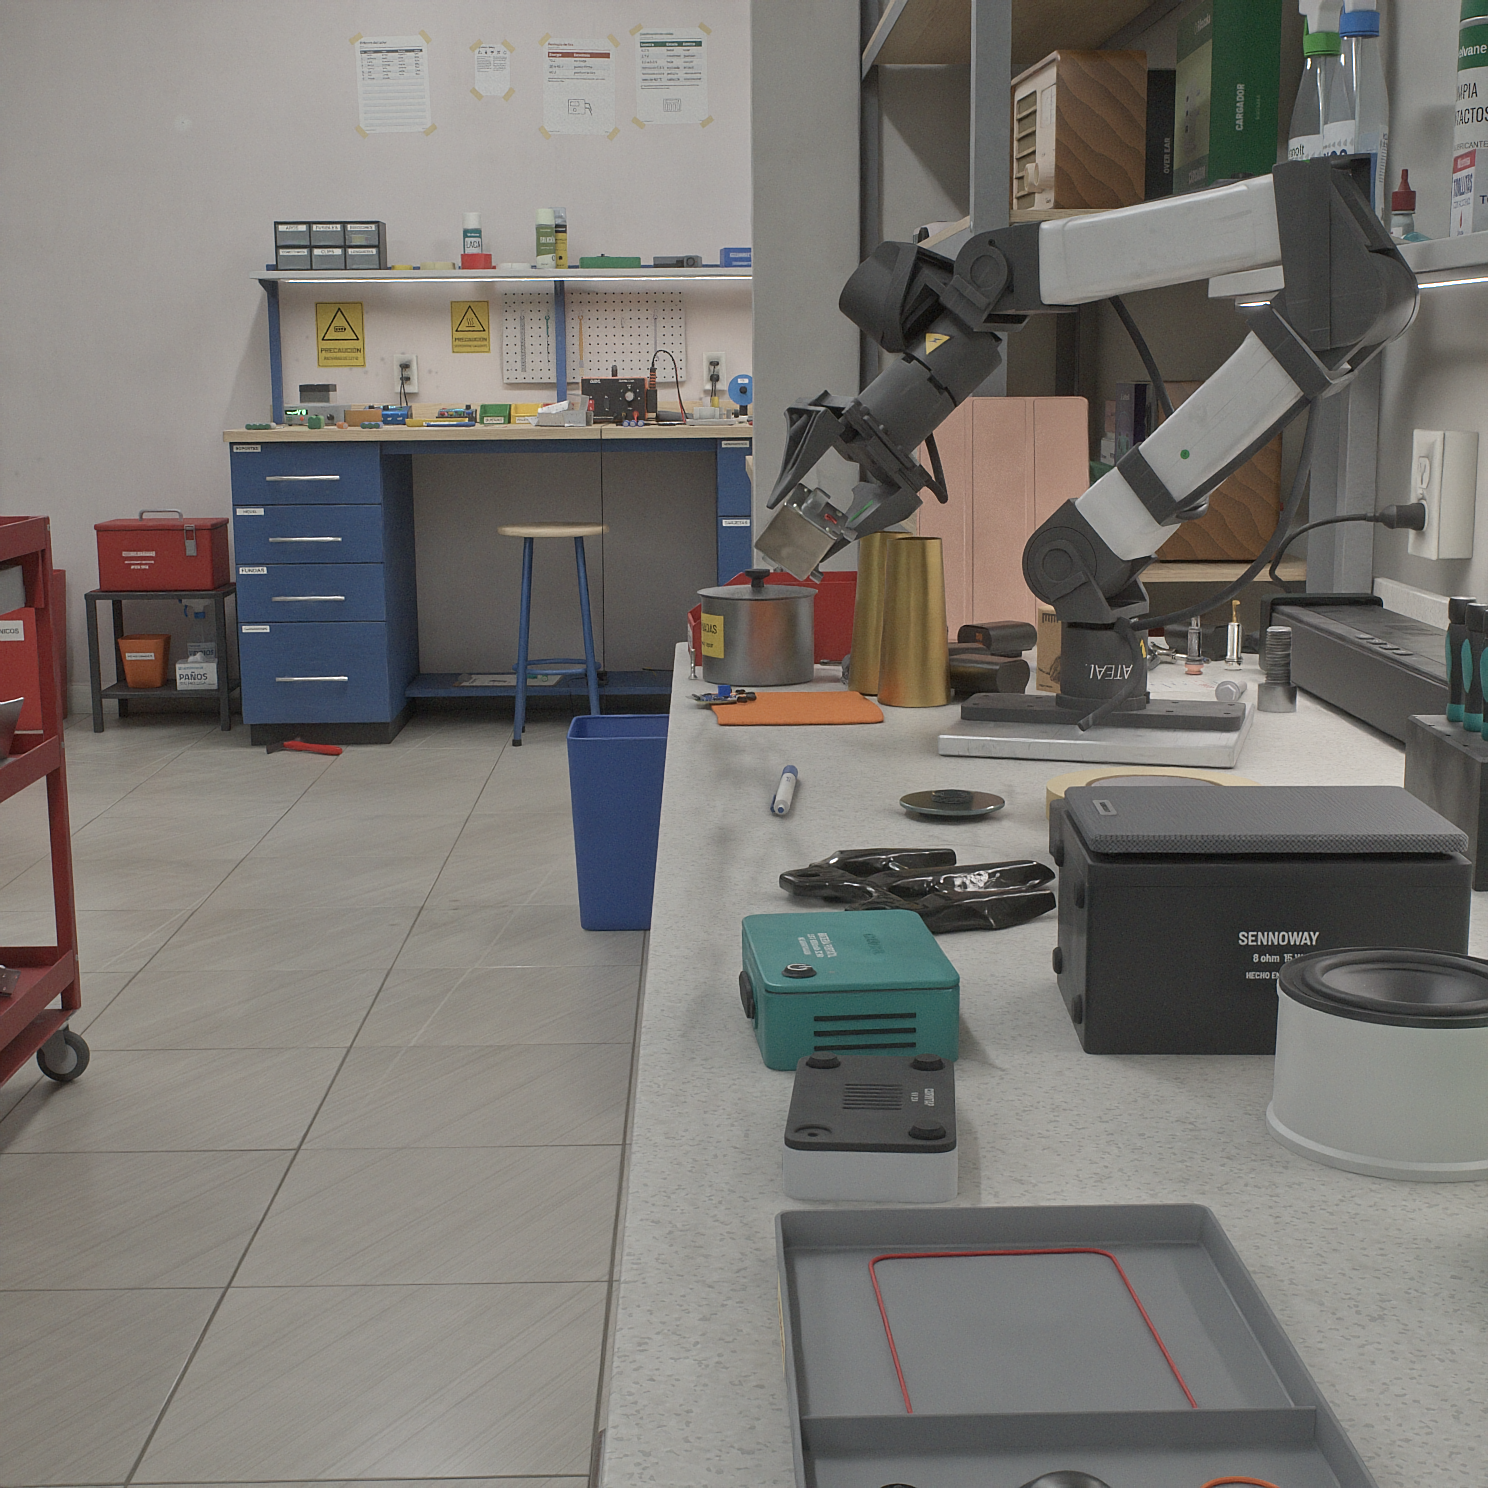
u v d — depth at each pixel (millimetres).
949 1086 757
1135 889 841
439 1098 3192
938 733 1594
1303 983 758
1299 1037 743
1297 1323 614
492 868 4647
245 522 6010
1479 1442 546
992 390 2154
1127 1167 734
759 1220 691
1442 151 1995
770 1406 568
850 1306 623
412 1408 2242
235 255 6552
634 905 4113
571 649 6789
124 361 6601
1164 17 3174
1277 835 838
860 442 1555
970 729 1520
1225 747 1443
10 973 3107
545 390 6644
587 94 6490
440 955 3966
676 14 6455
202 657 6507
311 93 6473
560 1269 2587
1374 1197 706
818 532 1511
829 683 1848
